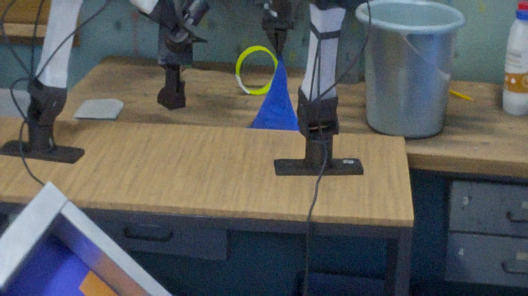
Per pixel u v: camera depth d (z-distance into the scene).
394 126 2.554
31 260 1.137
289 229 2.073
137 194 2.126
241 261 3.334
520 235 2.543
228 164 2.284
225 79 2.977
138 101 2.787
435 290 3.253
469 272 2.596
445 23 2.636
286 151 2.362
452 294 3.248
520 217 2.529
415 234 3.206
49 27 2.250
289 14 2.420
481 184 2.520
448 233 2.574
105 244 1.210
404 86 2.506
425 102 2.525
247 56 3.122
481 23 2.972
